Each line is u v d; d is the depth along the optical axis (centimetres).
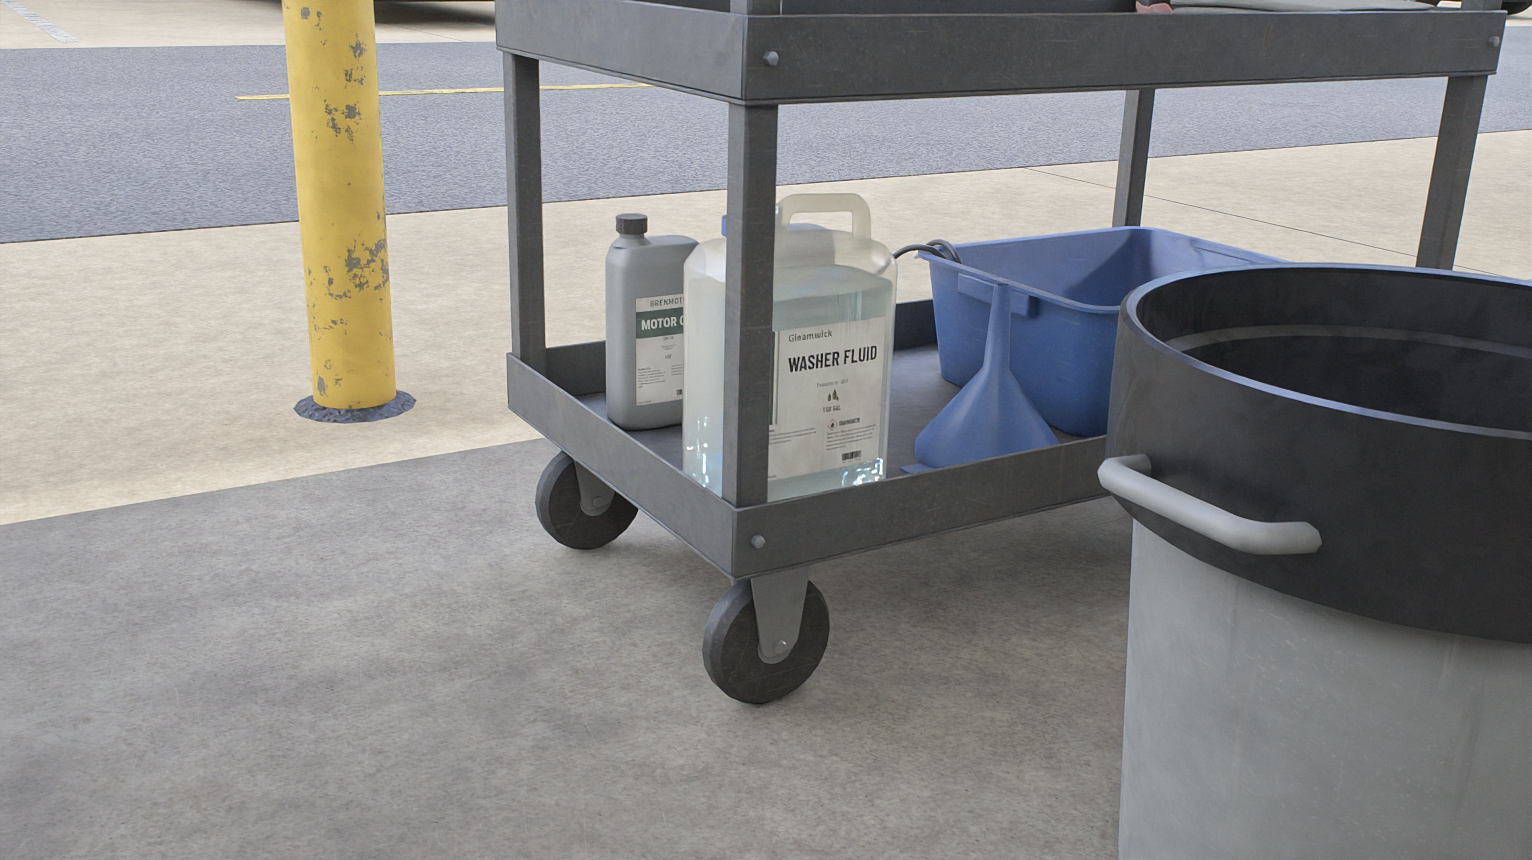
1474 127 150.5
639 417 149.0
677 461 142.0
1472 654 77.4
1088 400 149.4
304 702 127.4
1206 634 87.1
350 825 110.3
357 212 192.2
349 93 187.2
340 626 141.2
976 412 140.5
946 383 169.1
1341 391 109.3
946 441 141.0
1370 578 76.1
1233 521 76.4
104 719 123.8
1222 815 89.2
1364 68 138.2
